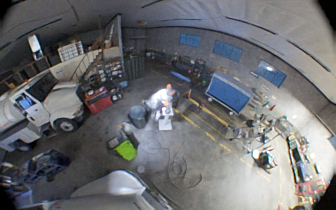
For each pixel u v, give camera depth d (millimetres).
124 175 1182
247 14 1118
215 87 4236
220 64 5793
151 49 10878
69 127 2079
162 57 9476
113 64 5232
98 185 766
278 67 2265
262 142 1787
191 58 7541
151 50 10979
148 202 720
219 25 3294
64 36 2915
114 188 863
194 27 5521
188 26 5812
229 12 1599
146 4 2397
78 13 1338
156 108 2976
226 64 5404
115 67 5529
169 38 8001
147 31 9567
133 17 4378
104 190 739
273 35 1063
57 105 1591
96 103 3065
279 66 2174
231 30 3183
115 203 492
